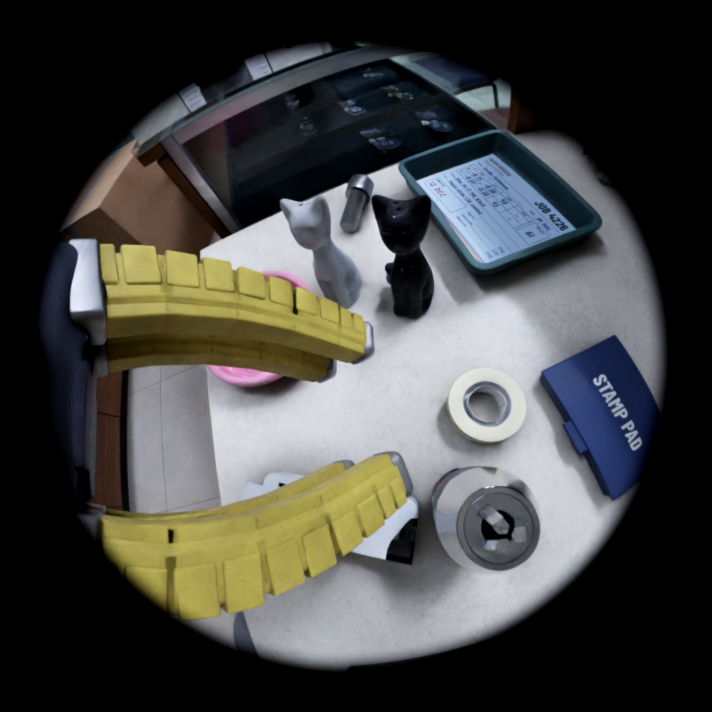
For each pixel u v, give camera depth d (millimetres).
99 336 68
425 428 219
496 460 199
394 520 177
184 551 56
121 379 1241
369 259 294
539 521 105
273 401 259
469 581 173
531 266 248
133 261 72
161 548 53
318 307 115
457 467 204
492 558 104
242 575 60
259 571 63
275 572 65
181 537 57
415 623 170
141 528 53
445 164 311
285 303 103
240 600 57
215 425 264
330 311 118
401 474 108
